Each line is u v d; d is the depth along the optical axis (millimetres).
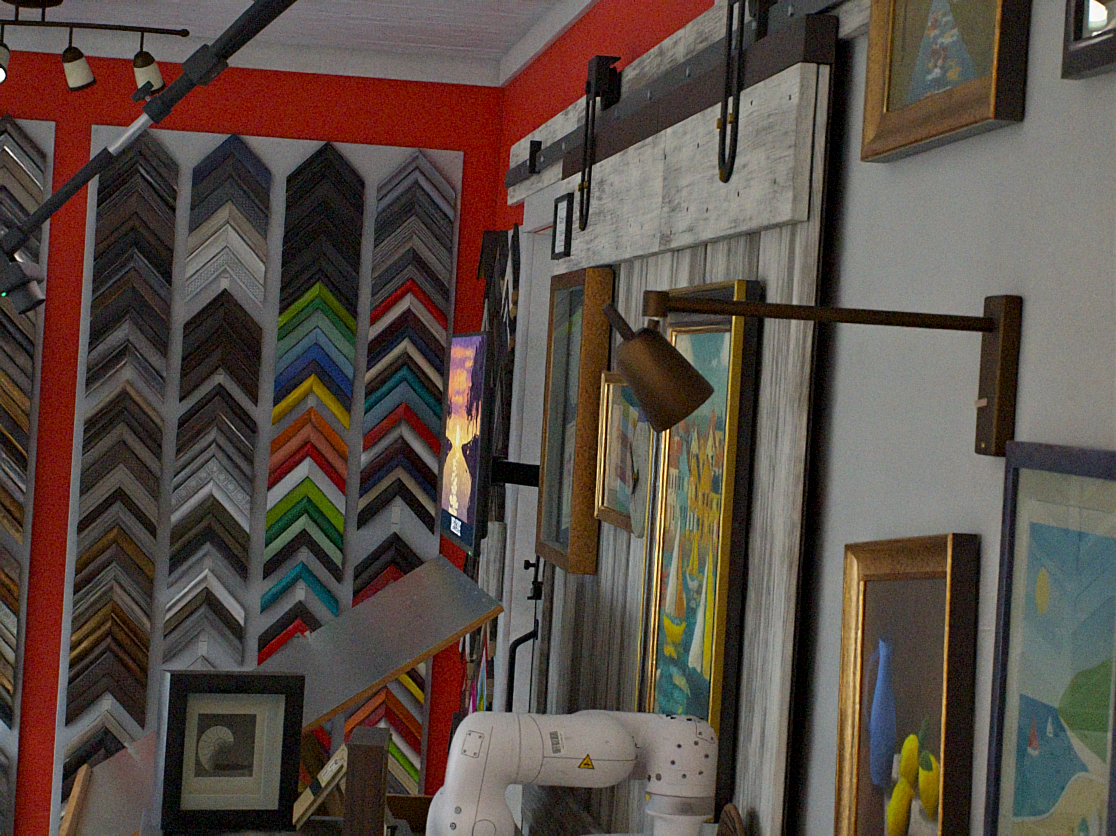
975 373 2985
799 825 3700
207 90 8077
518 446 7193
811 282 3640
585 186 5580
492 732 3148
